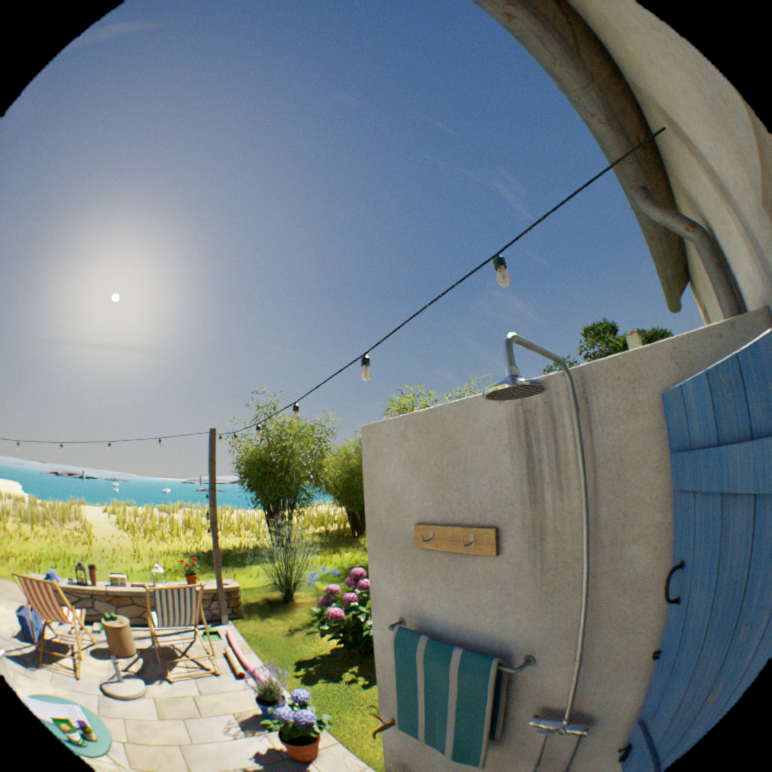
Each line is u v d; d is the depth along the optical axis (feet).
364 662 8.854
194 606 8.066
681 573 1.498
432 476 3.915
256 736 4.607
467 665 2.688
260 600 14.611
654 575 1.814
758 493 0.794
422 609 3.728
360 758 4.176
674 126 1.388
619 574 2.064
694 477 1.451
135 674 5.779
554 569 2.555
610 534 2.217
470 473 3.489
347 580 10.378
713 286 2.158
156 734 3.482
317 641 10.429
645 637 1.682
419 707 3.004
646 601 1.798
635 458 2.160
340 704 6.410
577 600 2.300
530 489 2.906
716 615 0.921
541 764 1.787
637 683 1.536
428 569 3.761
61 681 3.385
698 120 0.865
